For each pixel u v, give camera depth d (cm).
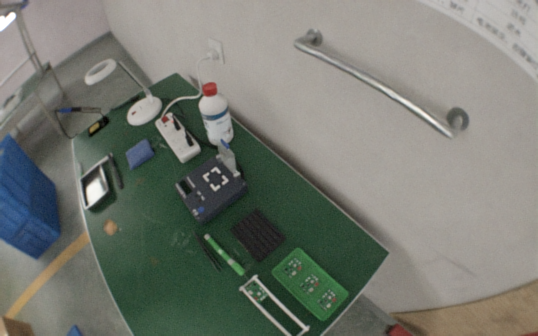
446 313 47.7
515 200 21.5
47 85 280.2
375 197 52.0
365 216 59.6
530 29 8.9
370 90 36.4
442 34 20.5
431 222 40.7
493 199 25.6
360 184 53.9
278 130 69.2
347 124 46.0
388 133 38.8
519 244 22.2
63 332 67.5
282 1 37.0
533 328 15.9
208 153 67.7
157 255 48.2
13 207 65.1
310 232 53.9
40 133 183.5
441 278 45.5
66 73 294.8
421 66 26.2
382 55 30.3
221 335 38.4
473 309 36.7
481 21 14.6
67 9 253.8
